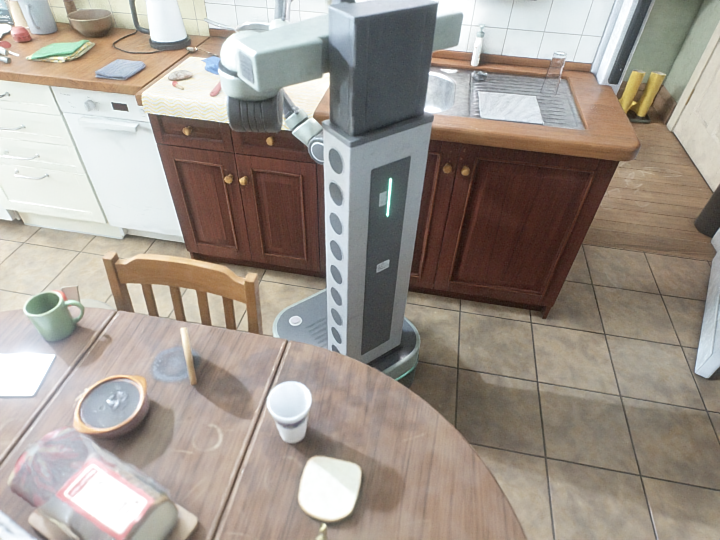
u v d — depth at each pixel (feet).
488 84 6.441
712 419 6.085
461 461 3.058
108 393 3.178
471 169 5.740
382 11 2.983
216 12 7.145
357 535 2.719
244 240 7.261
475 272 6.825
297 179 6.347
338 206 3.894
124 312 3.909
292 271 7.827
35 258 7.950
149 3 6.549
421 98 3.609
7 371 3.435
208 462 3.008
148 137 6.587
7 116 6.780
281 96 3.715
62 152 7.037
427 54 3.392
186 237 7.456
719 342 6.220
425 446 3.126
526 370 6.563
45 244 8.221
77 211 7.821
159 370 3.504
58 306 3.526
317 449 3.090
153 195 7.293
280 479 2.941
